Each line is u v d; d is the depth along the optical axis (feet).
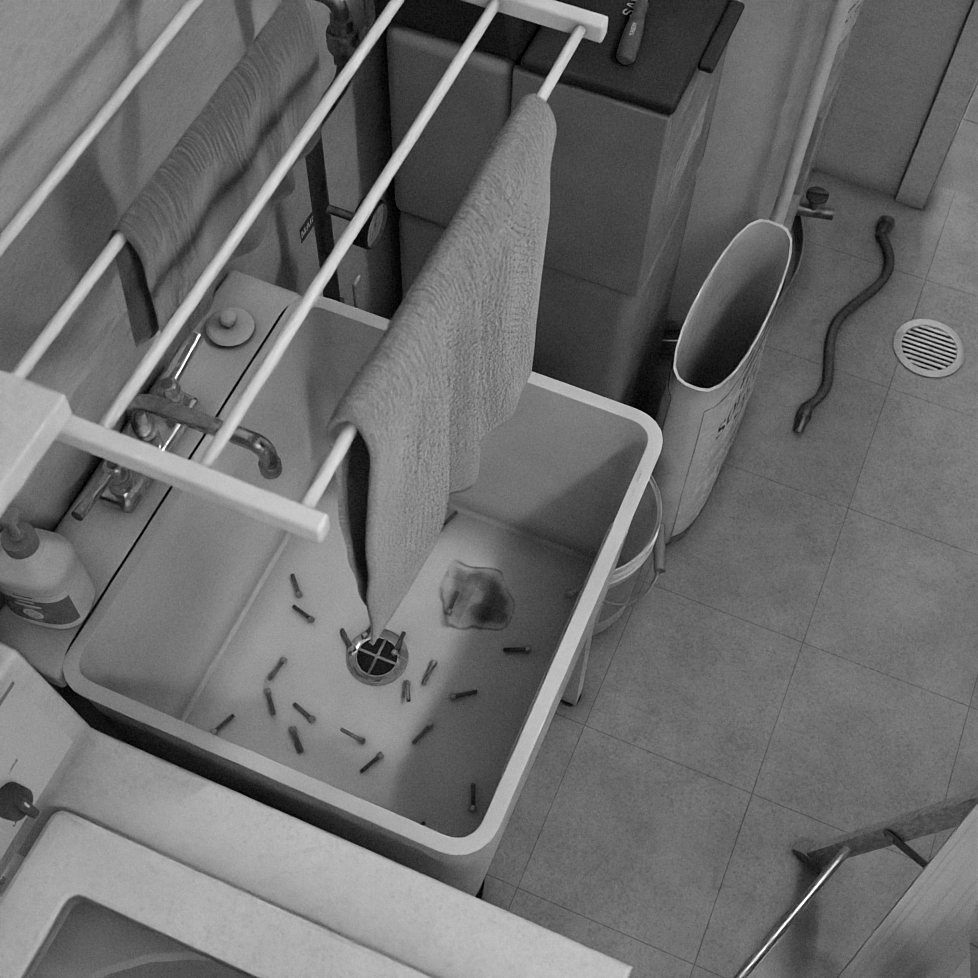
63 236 4.468
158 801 4.360
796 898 7.249
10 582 4.610
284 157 3.555
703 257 8.405
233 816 4.339
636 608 8.096
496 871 7.293
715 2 5.943
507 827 7.415
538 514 6.222
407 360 3.234
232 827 4.321
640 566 7.503
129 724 4.952
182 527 5.288
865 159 9.636
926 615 8.107
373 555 3.543
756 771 7.600
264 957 4.043
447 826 5.680
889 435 8.751
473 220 3.431
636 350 7.417
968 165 9.958
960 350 9.092
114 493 5.090
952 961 4.994
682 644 7.983
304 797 4.768
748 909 7.215
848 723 7.754
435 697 5.969
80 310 4.737
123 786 4.382
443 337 3.364
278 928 4.086
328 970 4.027
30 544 4.525
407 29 5.935
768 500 8.489
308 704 5.942
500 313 3.902
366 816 4.565
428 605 6.193
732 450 8.672
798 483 8.556
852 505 8.482
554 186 6.295
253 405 5.536
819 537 8.363
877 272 9.432
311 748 5.841
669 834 7.411
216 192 3.762
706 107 6.597
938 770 7.622
